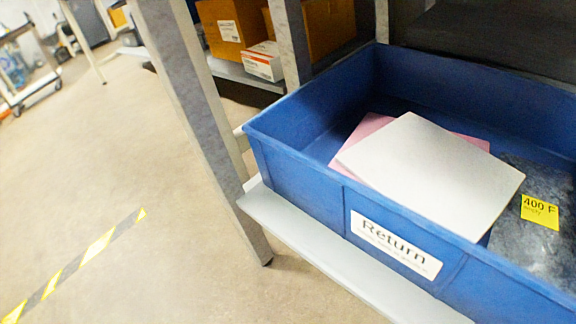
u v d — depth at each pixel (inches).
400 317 8.25
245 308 17.30
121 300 19.12
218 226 23.32
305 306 16.63
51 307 19.18
